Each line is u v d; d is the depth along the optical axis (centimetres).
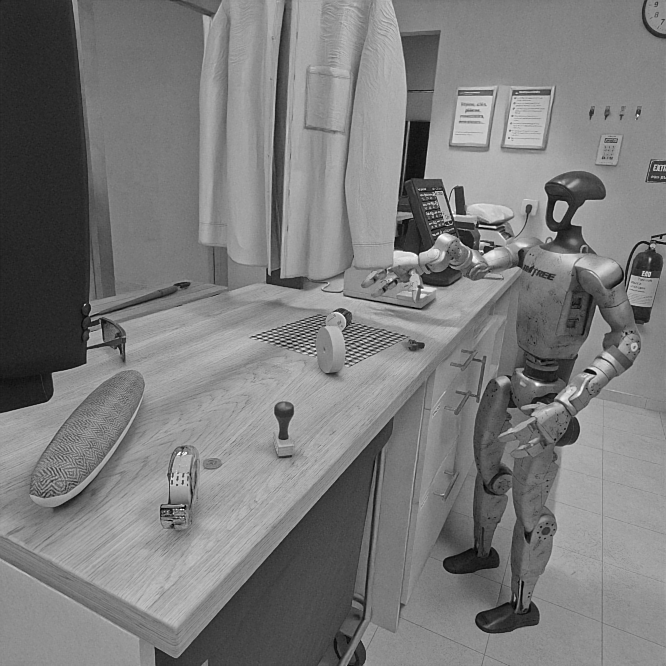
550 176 308.9
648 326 305.9
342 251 134.8
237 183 138.9
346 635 136.9
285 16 127.0
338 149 125.4
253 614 83.5
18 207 50.4
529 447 126.2
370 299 156.6
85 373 94.7
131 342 111.3
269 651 93.3
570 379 333.0
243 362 104.0
